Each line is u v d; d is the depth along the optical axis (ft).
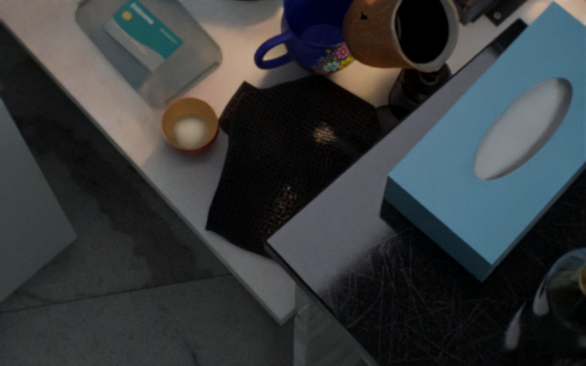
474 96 3.957
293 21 5.410
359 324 3.975
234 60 5.450
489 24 5.503
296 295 4.897
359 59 4.997
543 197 3.869
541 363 3.945
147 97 5.401
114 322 7.598
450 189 3.874
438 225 3.899
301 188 5.285
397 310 3.988
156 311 7.618
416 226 4.063
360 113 5.365
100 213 7.782
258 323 7.602
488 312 3.988
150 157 5.328
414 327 3.974
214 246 5.225
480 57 4.223
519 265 4.030
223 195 5.231
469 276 4.019
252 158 5.260
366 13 4.873
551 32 4.018
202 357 7.544
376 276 4.017
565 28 4.022
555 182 3.882
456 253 3.978
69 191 7.819
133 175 7.850
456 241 3.889
